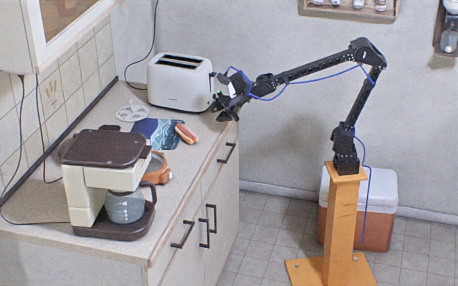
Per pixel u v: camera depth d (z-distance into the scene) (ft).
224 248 10.224
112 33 9.816
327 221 9.885
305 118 11.433
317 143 11.627
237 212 10.725
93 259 7.148
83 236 7.181
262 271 10.761
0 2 5.763
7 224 7.355
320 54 10.741
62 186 7.927
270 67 11.110
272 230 11.594
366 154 11.470
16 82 7.577
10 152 7.666
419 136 11.013
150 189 7.866
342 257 9.953
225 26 10.948
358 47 8.194
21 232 7.242
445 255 11.042
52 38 6.222
